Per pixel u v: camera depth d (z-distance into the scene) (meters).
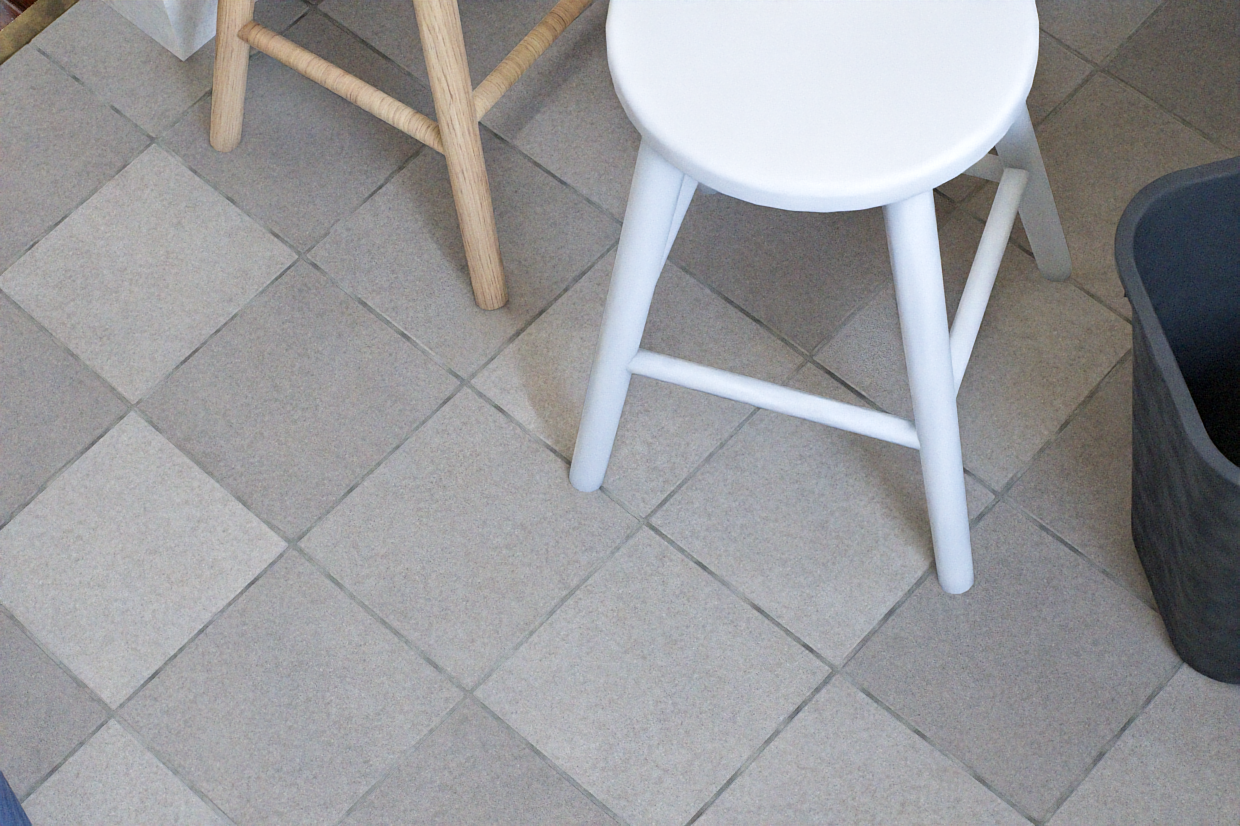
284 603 1.972
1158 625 1.904
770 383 1.853
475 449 2.032
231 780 1.896
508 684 1.922
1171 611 1.846
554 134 2.192
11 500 2.041
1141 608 1.913
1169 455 1.692
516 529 1.991
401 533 1.997
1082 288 2.070
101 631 1.971
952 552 1.893
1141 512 1.857
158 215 2.181
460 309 2.104
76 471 2.050
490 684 1.923
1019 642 1.907
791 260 2.105
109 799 1.895
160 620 1.972
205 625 1.969
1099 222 2.102
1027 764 1.854
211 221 2.173
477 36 2.257
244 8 2.052
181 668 1.949
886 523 1.969
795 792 1.858
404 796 1.879
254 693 1.933
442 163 2.185
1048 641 1.905
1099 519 1.956
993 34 1.644
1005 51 1.636
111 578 1.995
